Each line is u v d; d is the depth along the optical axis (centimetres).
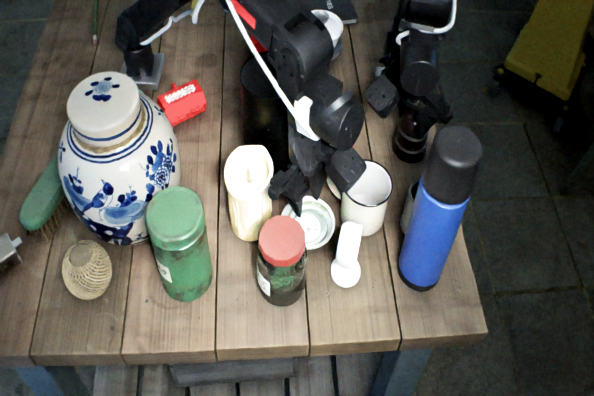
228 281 89.0
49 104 109.9
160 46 121.2
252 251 92.3
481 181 209.8
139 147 80.5
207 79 115.3
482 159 216.2
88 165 78.7
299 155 80.7
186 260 79.2
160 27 104.2
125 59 110.5
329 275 90.3
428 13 80.0
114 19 125.9
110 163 78.8
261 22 72.4
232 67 117.6
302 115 75.4
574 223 200.2
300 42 69.9
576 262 190.6
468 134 71.6
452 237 79.9
